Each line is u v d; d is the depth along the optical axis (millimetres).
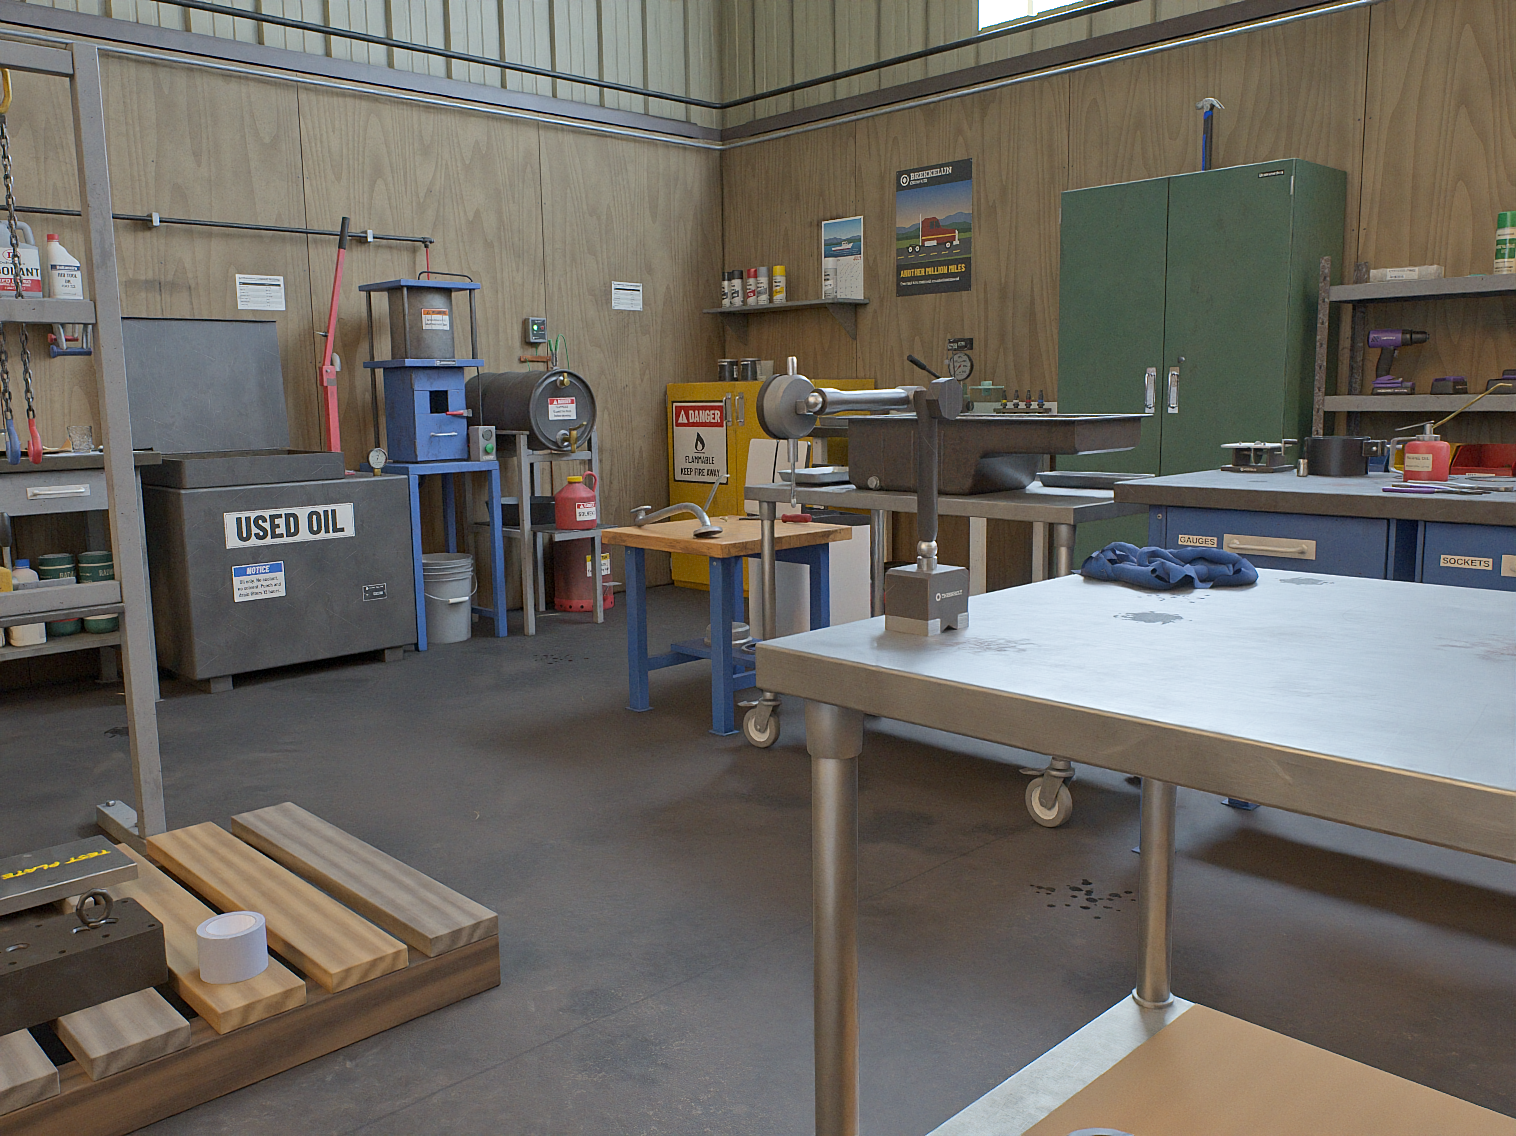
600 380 6420
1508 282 3866
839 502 3341
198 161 4944
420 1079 1956
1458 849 683
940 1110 1848
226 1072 1919
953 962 2321
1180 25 4893
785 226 6561
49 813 3252
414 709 4261
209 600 4482
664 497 6794
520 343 6063
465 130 5751
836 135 6237
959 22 5873
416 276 5646
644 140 6475
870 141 6084
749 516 4727
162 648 4695
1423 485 2424
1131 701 857
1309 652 1000
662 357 6693
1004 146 5536
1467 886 2625
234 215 5060
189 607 4440
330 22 5465
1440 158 4281
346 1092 1924
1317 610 1181
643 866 2817
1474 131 4197
